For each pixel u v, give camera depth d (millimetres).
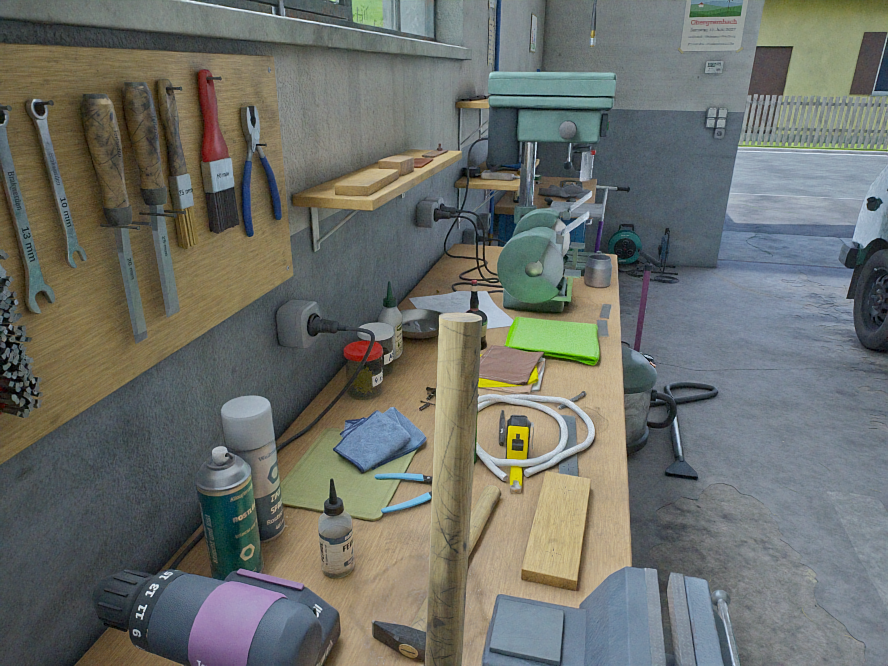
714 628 550
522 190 2008
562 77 1810
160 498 823
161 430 811
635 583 598
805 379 3325
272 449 826
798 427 2873
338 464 1022
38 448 627
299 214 1126
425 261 2029
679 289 4689
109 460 725
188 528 889
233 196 854
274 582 702
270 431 816
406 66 1647
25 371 534
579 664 570
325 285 1271
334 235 1290
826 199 8108
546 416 1180
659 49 4712
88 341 648
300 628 462
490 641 593
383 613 749
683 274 5038
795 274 5064
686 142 4905
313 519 904
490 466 1009
